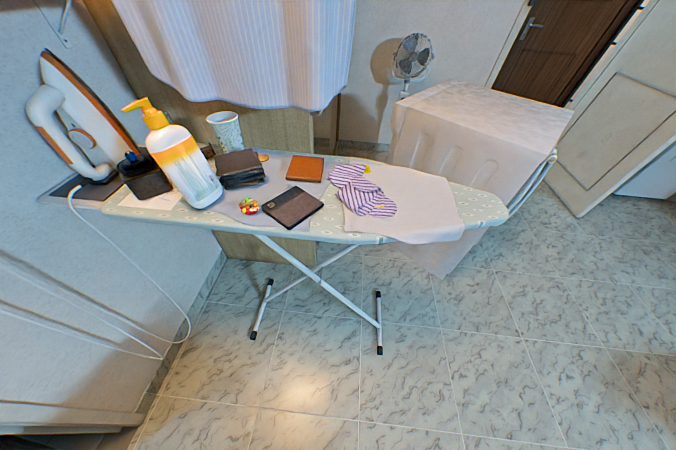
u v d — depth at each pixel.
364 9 1.680
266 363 1.097
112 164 0.590
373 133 2.363
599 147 1.775
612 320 1.325
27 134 0.522
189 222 0.498
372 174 0.642
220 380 1.043
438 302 1.348
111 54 0.680
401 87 2.029
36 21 0.518
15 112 0.500
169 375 1.047
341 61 0.484
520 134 0.875
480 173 0.958
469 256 1.586
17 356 0.545
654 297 1.439
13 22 0.484
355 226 0.501
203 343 1.142
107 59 0.671
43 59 0.456
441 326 1.255
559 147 2.118
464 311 1.318
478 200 0.588
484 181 0.964
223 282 1.368
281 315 1.253
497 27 1.682
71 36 0.583
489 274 1.495
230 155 0.575
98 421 0.746
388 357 1.140
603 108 1.776
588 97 1.900
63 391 0.647
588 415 1.022
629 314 1.354
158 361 0.995
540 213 1.926
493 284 1.447
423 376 1.092
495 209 0.568
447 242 1.264
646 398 1.075
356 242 0.493
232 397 1.004
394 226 0.511
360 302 1.325
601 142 1.764
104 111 0.544
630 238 1.779
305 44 0.437
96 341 0.680
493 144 0.868
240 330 1.191
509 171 0.880
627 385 1.107
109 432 0.857
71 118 0.502
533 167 0.822
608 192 1.696
